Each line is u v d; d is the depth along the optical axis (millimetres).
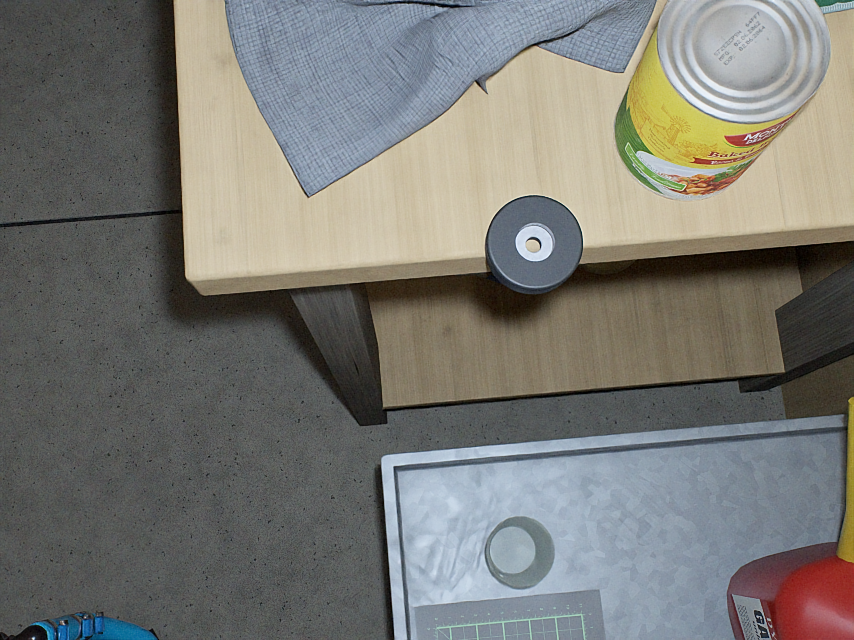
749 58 443
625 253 547
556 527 982
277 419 1407
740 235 533
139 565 1363
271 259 524
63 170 1482
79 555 1365
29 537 1370
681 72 441
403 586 938
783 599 825
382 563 1366
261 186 532
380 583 1361
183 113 541
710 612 967
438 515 984
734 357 1248
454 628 959
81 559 1364
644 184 532
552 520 984
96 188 1477
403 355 1245
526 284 509
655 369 1244
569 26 497
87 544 1368
